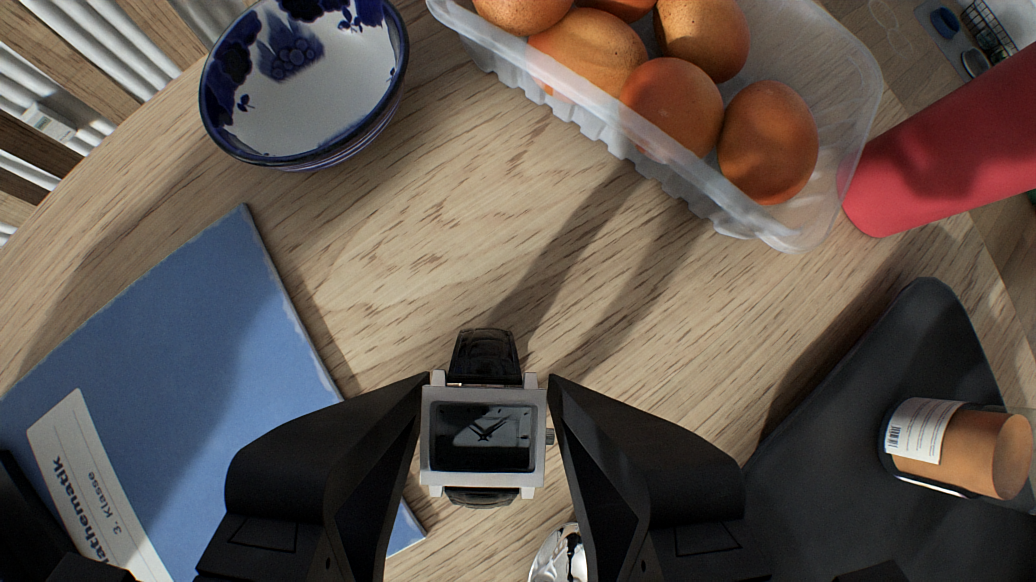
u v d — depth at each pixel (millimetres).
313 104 182
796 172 144
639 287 189
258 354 173
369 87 183
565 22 154
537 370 183
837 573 173
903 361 186
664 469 71
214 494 165
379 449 93
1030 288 1033
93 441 163
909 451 157
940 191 140
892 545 175
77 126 527
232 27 153
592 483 109
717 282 191
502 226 188
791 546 173
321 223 184
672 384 185
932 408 155
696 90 145
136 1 240
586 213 191
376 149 189
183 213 181
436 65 195
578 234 190
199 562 54
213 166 185
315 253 183
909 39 1105
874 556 174
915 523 177
